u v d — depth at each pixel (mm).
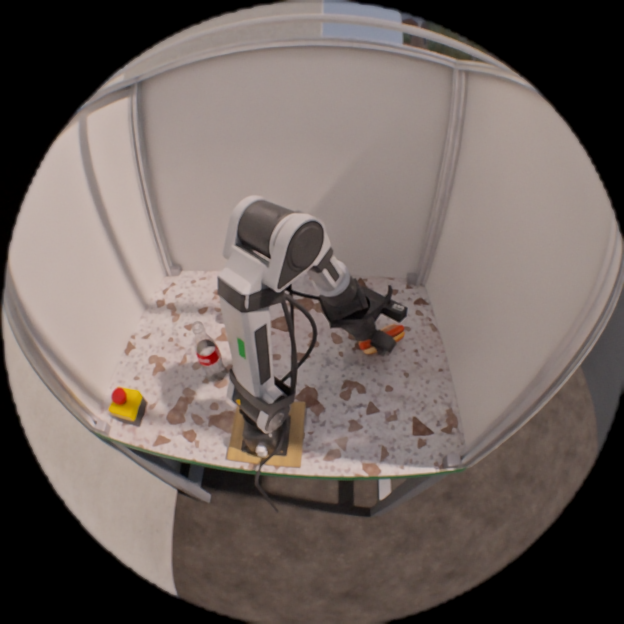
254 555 983
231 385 466
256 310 321
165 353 704
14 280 267
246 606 733
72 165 383
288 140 645
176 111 567
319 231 302
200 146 648
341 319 573
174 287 885
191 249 883
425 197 732
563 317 294
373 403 628
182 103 552
